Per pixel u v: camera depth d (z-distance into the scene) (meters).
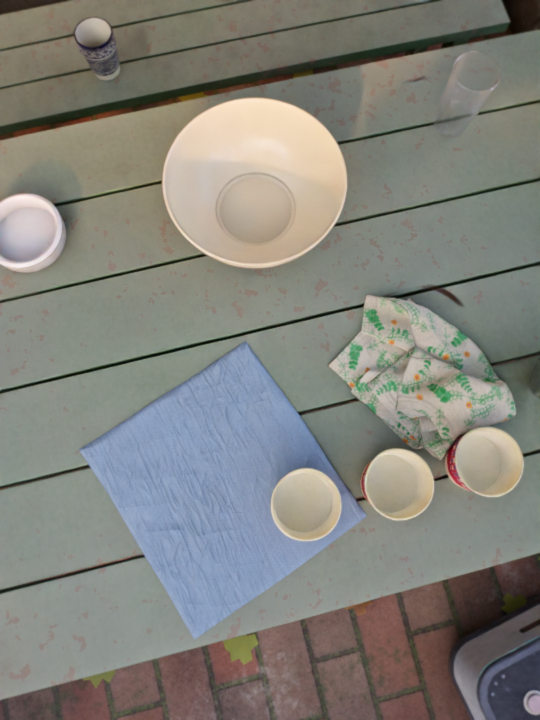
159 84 1.234
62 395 0.776
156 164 0.852
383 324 0.794
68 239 0.825
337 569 0.735
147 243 0.826
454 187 0.853
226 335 0.800
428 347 0.780
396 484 0.754
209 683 1.385
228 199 0.833
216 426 0.769
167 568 0.730
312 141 0.788
